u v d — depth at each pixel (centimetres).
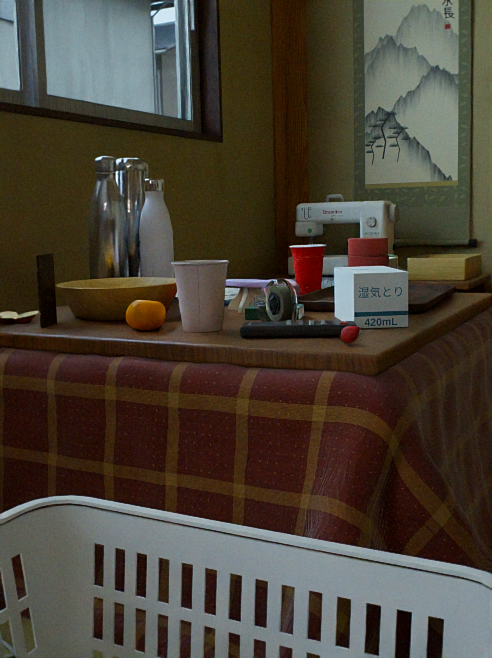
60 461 116.4
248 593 77.0
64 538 87.2
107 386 111.7
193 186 256.3
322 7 301.6
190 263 115.7
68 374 114.9
